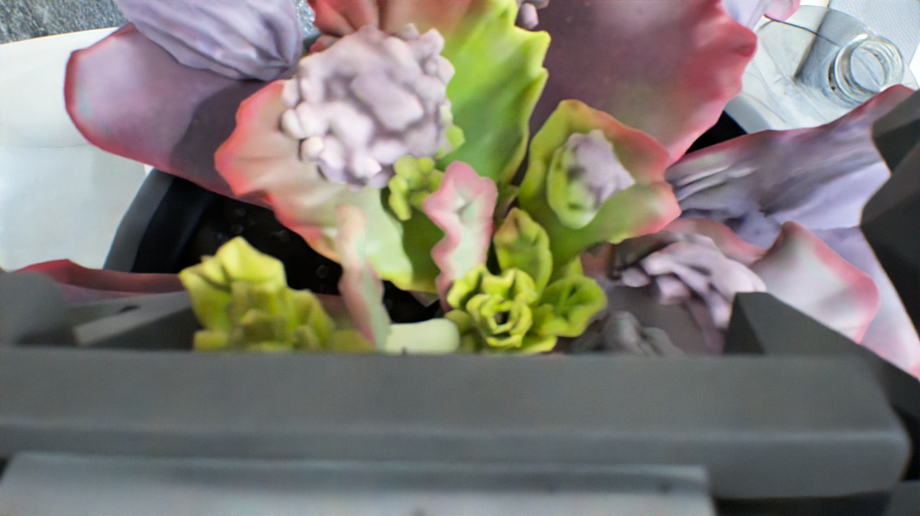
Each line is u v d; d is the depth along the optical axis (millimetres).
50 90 416
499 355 51
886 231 79
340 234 92
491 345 113
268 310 80
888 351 134
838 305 121
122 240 156
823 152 135
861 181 128
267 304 80
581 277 116
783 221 133
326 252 122
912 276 80
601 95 141
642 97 140
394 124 117
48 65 401
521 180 143
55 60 399
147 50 138
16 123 451
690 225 130
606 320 119
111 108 136
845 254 133
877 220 79
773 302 100
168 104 138
